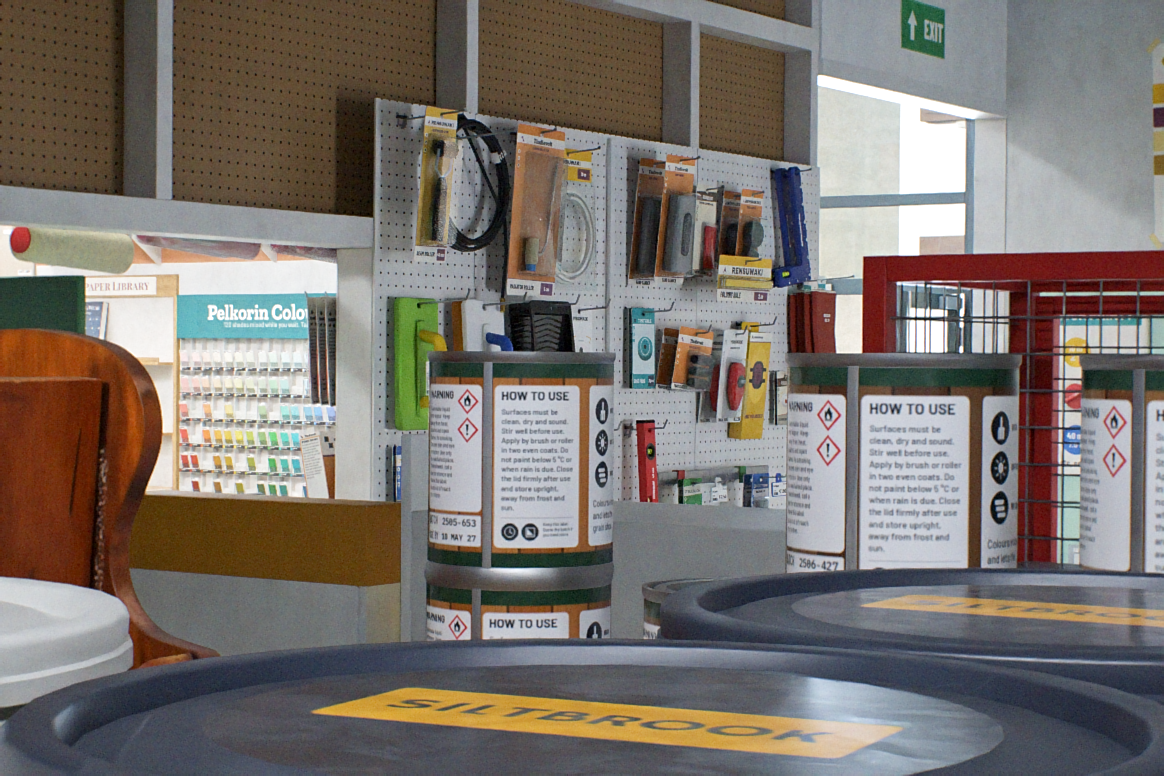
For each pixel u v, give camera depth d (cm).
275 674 46.4
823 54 626.4
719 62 598.4
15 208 387.0
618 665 48.2
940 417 96.0
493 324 491.5
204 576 328.4
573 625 121.2
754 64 613.8
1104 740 40.7
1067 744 38.7
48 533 122.2
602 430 122.5
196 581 329.2
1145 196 705.1
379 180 467.0
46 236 406.3
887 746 37.5
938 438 96.0
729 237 578.9
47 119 404.4
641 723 39.6
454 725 39.2
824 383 97.6
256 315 1406.3
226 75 442.5
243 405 1420.0
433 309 477.4
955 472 96.2
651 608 115.6
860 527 96.6
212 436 1428.8
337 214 470.8
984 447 96.9
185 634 330.5
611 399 123.8
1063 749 38.2
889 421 96.1
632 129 563.8
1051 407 293.6
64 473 122.8
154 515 333.4
